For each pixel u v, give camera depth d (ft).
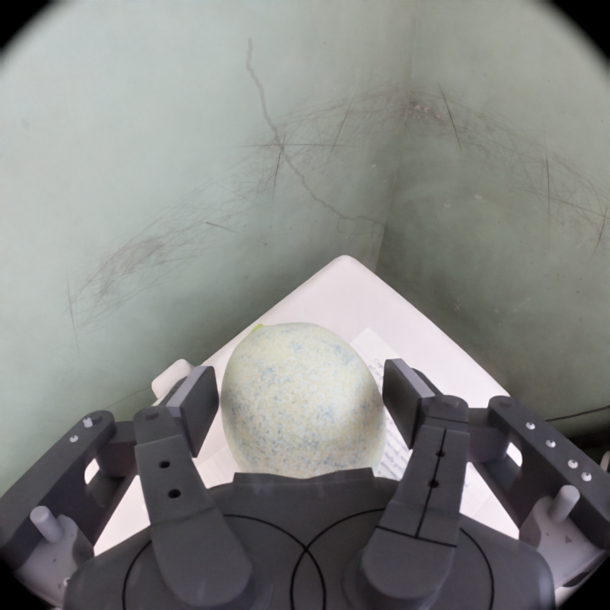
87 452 0.172
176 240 1.032
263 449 0.304
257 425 0.313
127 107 0.561
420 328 0.754
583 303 1.145
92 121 0.516
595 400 1.292
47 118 0.412
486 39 0.720
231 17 0.528
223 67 0.655
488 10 0.589
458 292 2.122
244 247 1.350
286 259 1.678
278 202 1.295
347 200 1.690
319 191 1.445
